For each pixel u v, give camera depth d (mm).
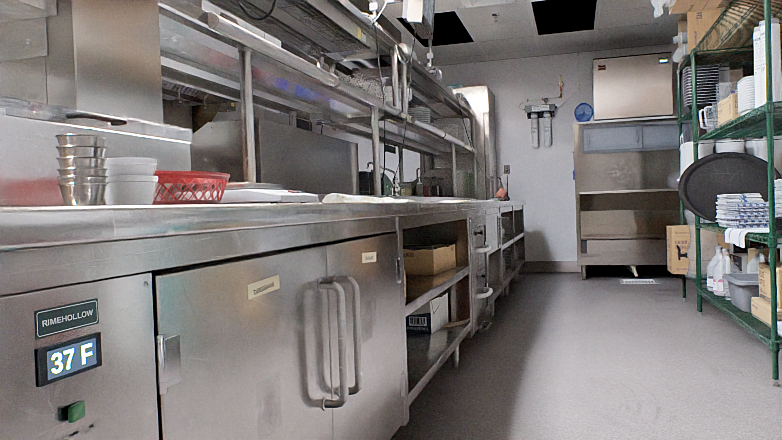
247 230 1092
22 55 1402
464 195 6670
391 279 1906
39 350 656
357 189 3395
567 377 3033
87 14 1409
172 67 2460
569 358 3397
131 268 805
